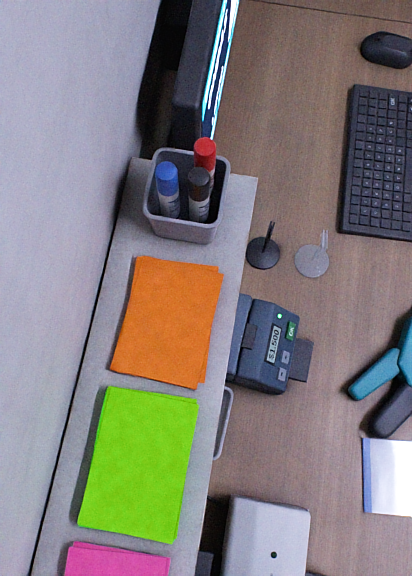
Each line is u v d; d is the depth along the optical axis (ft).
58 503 1.993
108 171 2.086
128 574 1.886
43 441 1.844
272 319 2.929
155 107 2.848
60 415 2.002
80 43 1.542
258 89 3.721
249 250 3.379
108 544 1.956
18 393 1.517
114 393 2.045
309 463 3.046
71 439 2.054
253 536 2.698
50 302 1.654
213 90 2.559
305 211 3.473
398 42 3.692
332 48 3.814
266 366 2.876
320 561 2.911
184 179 2.299
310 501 2.992
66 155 1.575
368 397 3.149
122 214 2.312
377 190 3.458
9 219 1.257
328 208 3.479
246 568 2.663
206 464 2.032
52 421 1.910
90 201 1.904
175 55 2.791
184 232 2.155
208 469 2.027
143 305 2.161
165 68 2.954
